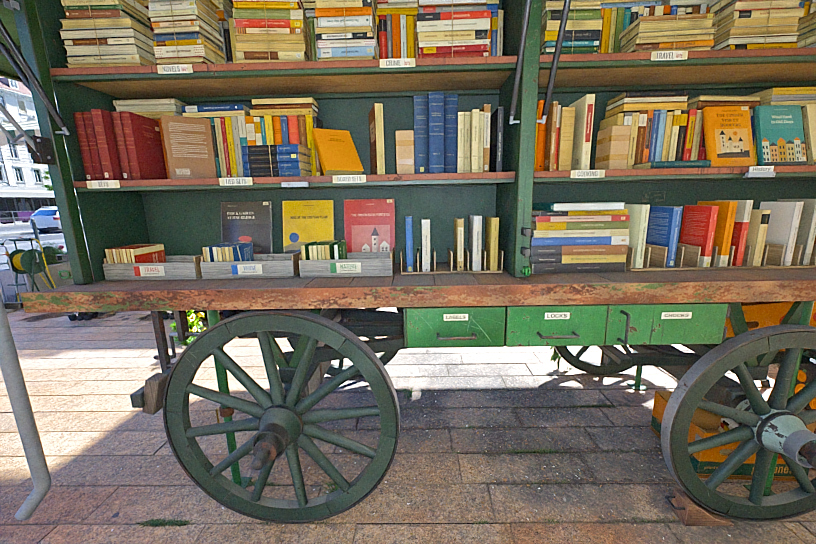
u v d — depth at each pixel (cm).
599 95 141.0
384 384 140.4
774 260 131.4
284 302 110.6
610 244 126.3
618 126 120.1
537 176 119.0
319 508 153.2
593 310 110.1
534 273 128.4
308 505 153.8
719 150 123.9
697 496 149.2
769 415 140.7
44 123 114.3
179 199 151.8
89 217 127.2
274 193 150.7
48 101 110.0
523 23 97.0
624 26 127.2
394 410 142.7
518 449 196.6
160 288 117.8
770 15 110.9
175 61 117.1
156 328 159.0
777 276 117.0
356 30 113.8
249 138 136.5
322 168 127.3
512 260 124.7
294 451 149.2
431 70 113.1
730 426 191.1
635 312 110.2
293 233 149.9
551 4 112.0
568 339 112.2
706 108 125.4
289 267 129.8
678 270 129.5
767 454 145.6
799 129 124.0
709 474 174.3
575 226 125.5
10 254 488.5
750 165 123.3
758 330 137.1
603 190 148.6
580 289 108.4
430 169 120.0
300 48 115.3
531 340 112.4
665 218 131.2
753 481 150.5
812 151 123.3
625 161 122.4
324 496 156.1
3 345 110.2
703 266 129.3
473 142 118.0
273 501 156.0
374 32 118.8
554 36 113.3
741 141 124.1
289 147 121.7
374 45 114.9
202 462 150.7
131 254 131.0
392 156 146.9
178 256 147.6
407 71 113.4
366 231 149.3
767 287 107.5
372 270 129.6
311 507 153.1
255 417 147.9
